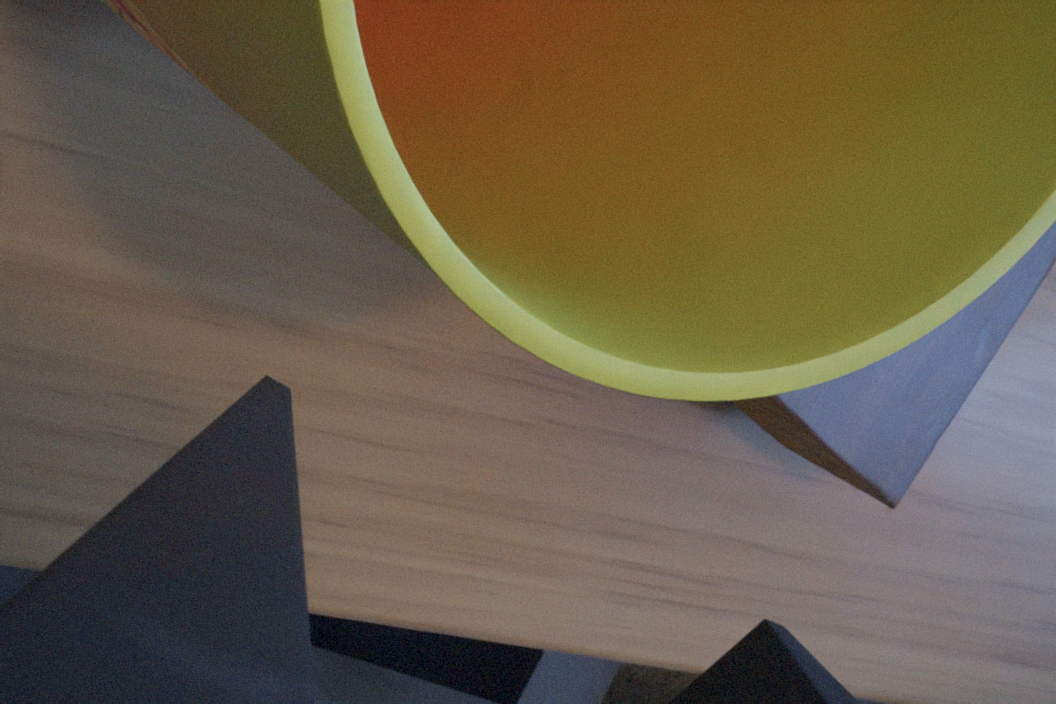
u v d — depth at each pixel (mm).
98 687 70
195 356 280
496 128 214
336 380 293
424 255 145
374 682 452
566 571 325
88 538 79
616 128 208
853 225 183
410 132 213
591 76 218
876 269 177
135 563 80
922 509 361
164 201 271
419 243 144
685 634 342
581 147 207
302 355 289
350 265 288
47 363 270
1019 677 389
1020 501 373
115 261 270
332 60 136
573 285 175
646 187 197
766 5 208
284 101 154
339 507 300
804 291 176
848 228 183
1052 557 383
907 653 371
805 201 188
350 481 299
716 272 181
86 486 278
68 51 258
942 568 369
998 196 177
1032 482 373
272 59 151
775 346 168
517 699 990
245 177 276
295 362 288
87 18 258
